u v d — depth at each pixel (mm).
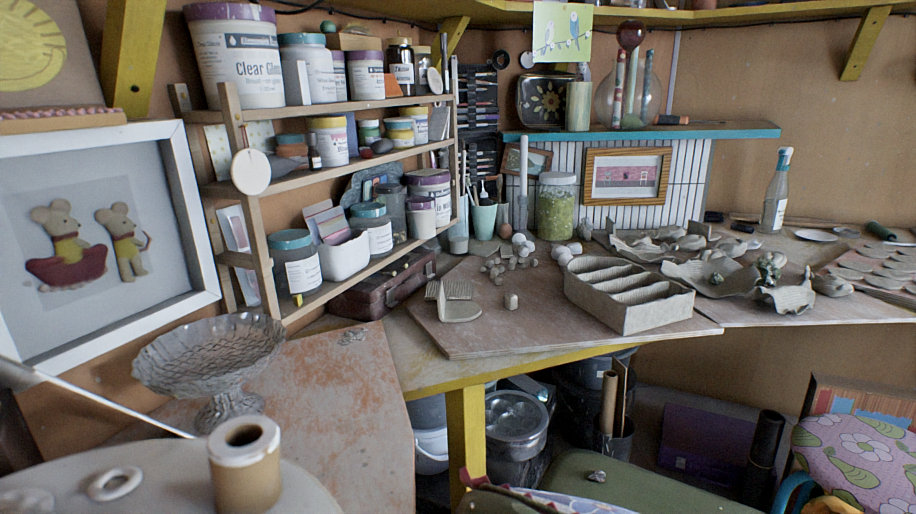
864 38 1241
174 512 352
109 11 514
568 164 1407
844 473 917
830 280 962
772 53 1402
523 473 1207
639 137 1274
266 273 686
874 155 1380
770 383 1730
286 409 667
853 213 1449
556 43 1132
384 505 510
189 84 662
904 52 1279
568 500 527
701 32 1460
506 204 1417
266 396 697
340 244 881
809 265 1153
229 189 655
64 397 572
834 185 1446
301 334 907
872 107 1346
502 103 1376
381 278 977
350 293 933
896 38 1276
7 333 481
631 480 906
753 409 1775
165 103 636
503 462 1174
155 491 368
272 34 646
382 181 1067
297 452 588
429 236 1085
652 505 849
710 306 946
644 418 1746
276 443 352
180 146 614
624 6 1214
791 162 1473
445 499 1075
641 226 1459
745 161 1526
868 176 1403
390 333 900
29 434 471
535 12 1081
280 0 778
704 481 1436
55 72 517
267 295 694
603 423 1381
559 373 1600
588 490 884
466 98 1327
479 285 1071
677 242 1252
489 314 936
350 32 892
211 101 642
